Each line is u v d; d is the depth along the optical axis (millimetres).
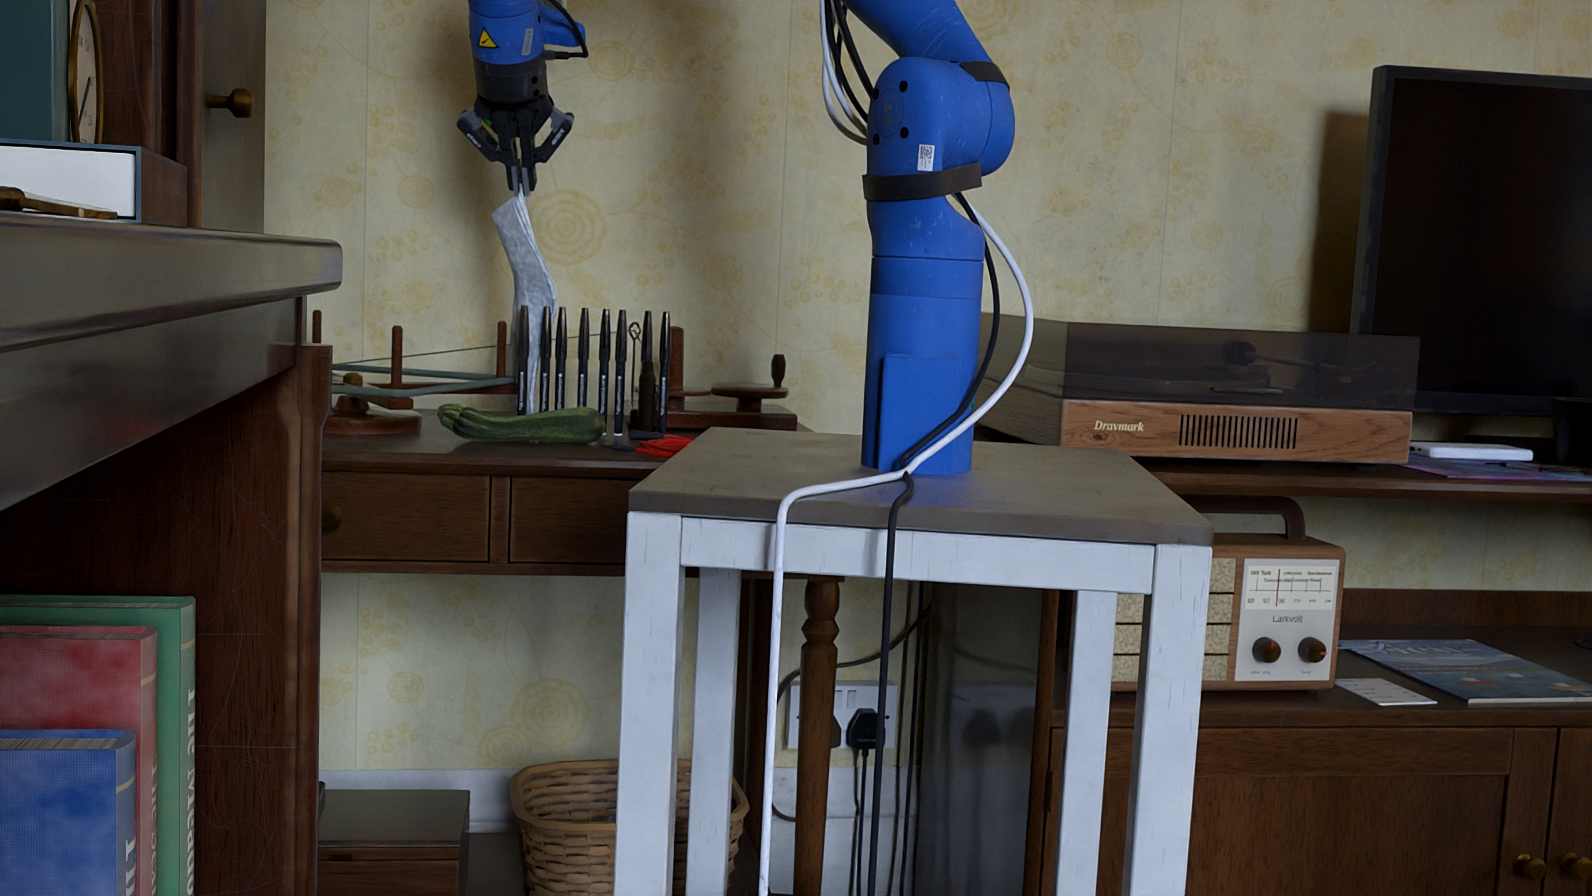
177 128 934
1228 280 2188
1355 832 1793
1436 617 2254
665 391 1792
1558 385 2074
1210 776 1746
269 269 541
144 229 368
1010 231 2128
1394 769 1783
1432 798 1804
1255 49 2154
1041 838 1722
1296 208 2192
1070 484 1248
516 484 1591
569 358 2051
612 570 1619
